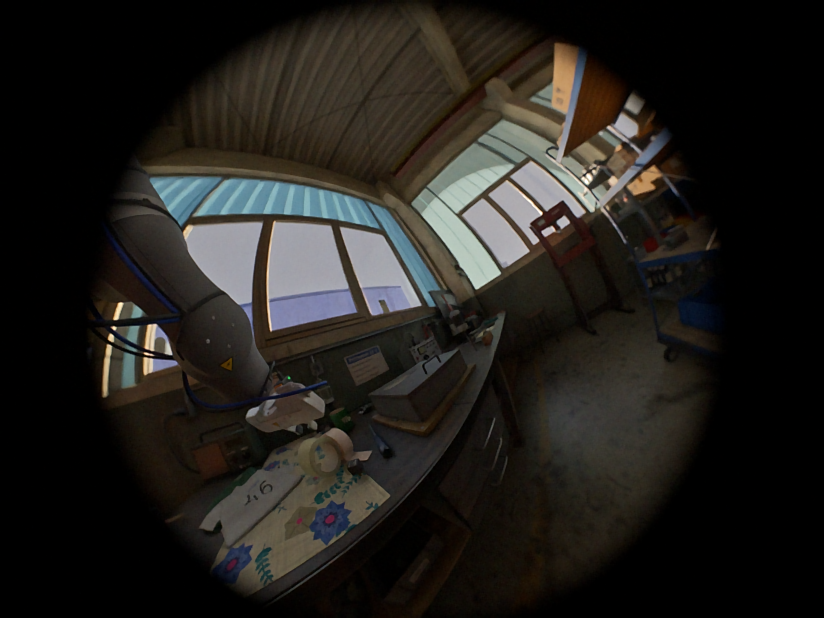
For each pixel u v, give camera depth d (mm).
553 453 320
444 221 2598
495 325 1172
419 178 2482
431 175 2299
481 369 496
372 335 1074
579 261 1032
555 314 1504
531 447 472
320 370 682
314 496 104
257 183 739
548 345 1461
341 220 1543
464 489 187
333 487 136
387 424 379
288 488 105
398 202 2722
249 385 107
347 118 961
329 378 739
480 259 2338
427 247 2567
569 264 1173
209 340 53
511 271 1925
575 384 596
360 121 1116
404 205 2662
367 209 2262
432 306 1999
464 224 2310
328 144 1388
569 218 833
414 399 325
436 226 2756
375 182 3046
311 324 850
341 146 1580
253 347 136
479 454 279
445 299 1931
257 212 731
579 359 750
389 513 80
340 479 161
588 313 949
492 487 231
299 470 183
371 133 1513
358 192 2157
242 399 93
